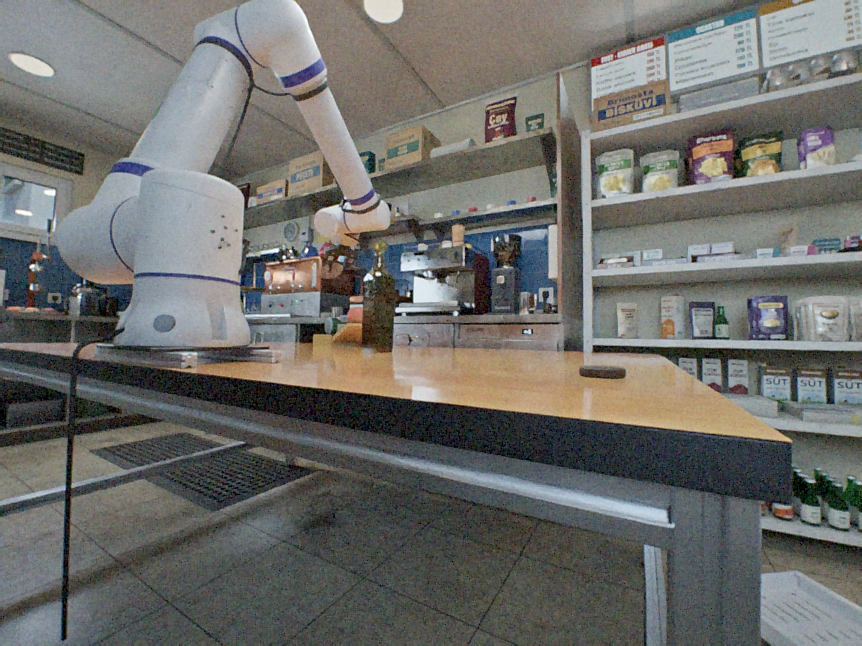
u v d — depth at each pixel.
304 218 3.344
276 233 3.536
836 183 1.384
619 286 2.014
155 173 0.567
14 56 2.120
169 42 2.042
